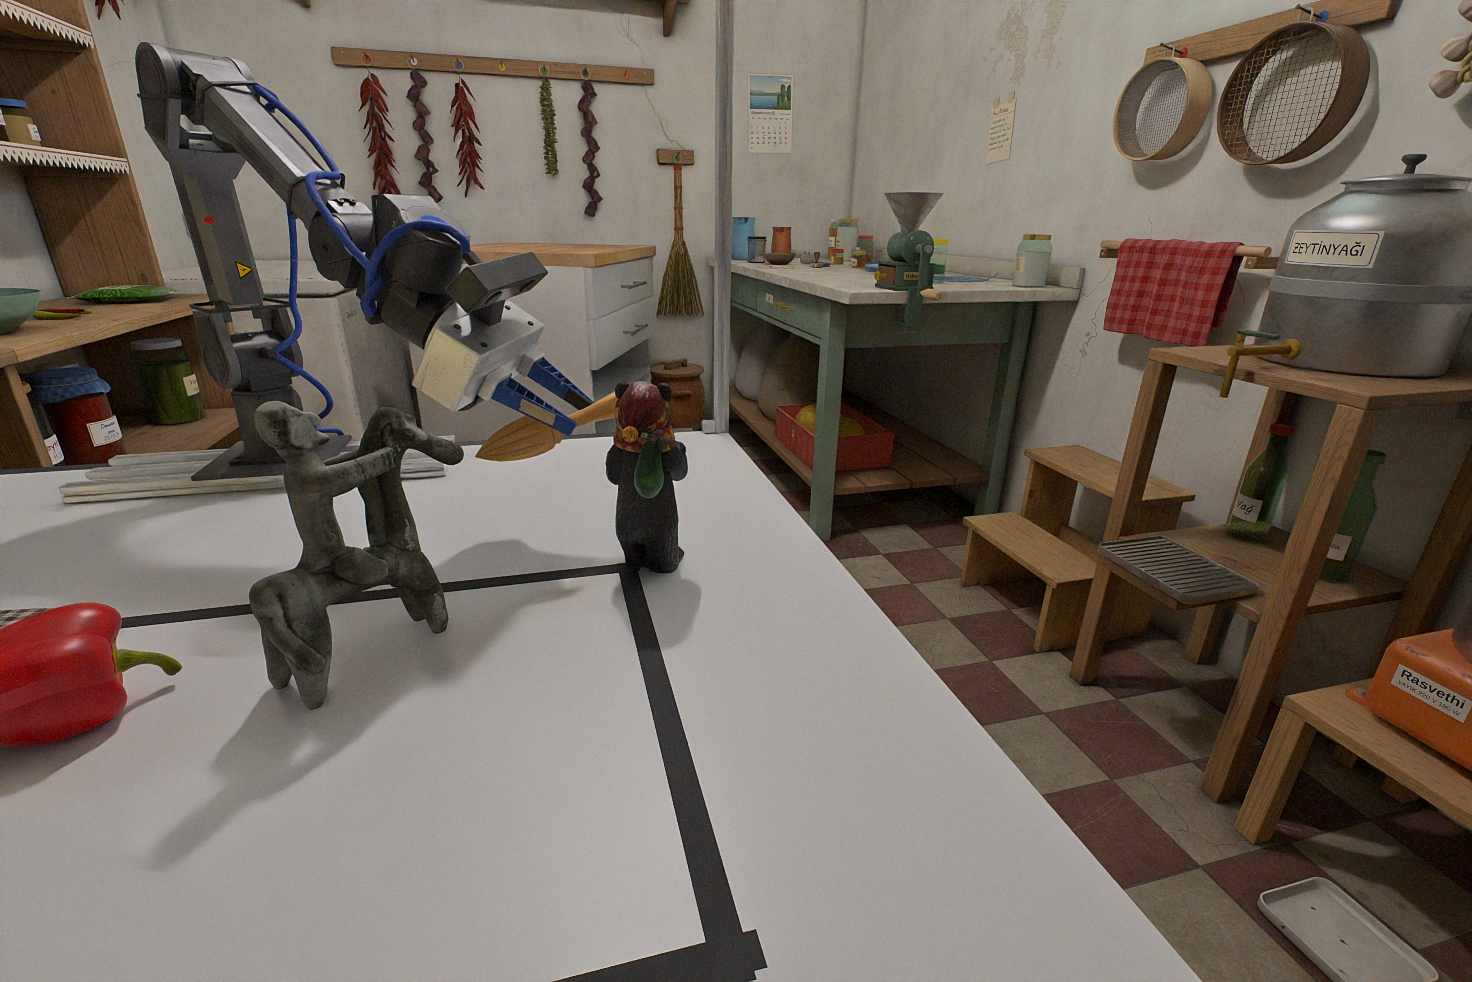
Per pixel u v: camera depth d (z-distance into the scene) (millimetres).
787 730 441
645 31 2949
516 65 2853
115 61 2224
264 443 818
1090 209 1958
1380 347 1088
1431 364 1089
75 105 1750
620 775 403
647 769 408
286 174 628
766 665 505
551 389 671
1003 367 2271
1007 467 2418
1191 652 1702
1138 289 1710
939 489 2781
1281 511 1508
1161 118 1713
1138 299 1716
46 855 348
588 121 2969
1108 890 338
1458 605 1220
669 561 626
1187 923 1063
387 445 481
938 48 2610
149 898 327
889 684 486
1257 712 1207
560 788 393
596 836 363
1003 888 338
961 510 2581
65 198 1812
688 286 3329
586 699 466
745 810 380
